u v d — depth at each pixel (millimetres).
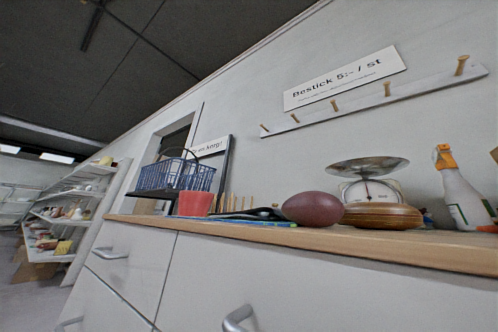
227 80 1525
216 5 1739
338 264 127
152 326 211
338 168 432
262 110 1031
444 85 520
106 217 455
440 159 382
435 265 96
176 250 243
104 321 272
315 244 135
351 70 758
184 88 2914
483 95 469
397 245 108
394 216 206
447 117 494
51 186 3993
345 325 112
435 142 486
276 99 997
